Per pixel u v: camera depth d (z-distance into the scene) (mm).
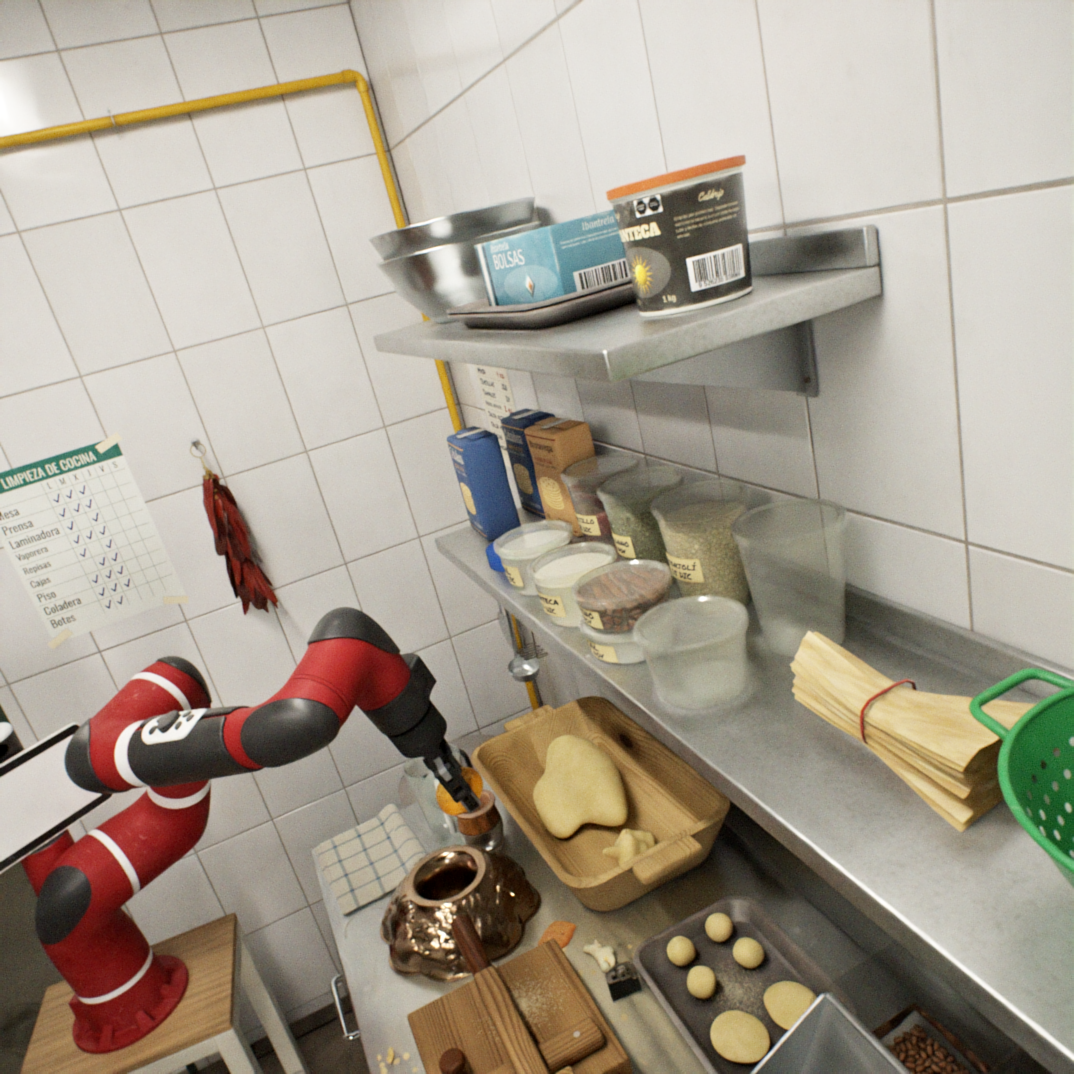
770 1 774
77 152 1740
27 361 1798
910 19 654
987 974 524
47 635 1945
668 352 703
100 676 2011
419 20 1533
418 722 1130
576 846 1502
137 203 1801
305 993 2436
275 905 2331
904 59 671
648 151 1030
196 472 1978
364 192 1964
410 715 1111
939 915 572
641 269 780
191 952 1703
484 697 2414
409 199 1957
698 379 856
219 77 1800
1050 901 561
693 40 887
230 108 1822
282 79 1845
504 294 1074
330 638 1039
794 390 903
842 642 917
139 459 1926
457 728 2407
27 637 1931
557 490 1404
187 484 1977
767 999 1137
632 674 961
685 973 1224
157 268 1845
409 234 1212
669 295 772
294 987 2418
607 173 1134
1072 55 558
